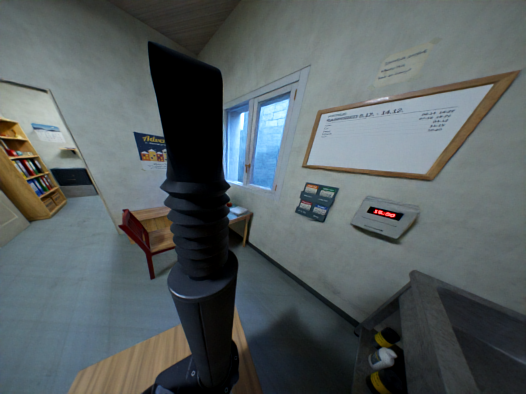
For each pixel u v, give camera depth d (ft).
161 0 3.340
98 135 4.256
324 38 2.251
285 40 2.701
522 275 1.506
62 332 2.625
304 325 3.067
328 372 2.396
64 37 3.270
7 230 4.898
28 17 2.921
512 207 1.453
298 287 3.998
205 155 0.173
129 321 2.878
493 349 1.603
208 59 4.656
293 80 2.778
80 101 3.784
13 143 6.488
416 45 1.636
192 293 0.264
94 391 0.909
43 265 4.025
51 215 6.697
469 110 1.474
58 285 3.491
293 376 2.319
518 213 1.438
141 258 4.592
